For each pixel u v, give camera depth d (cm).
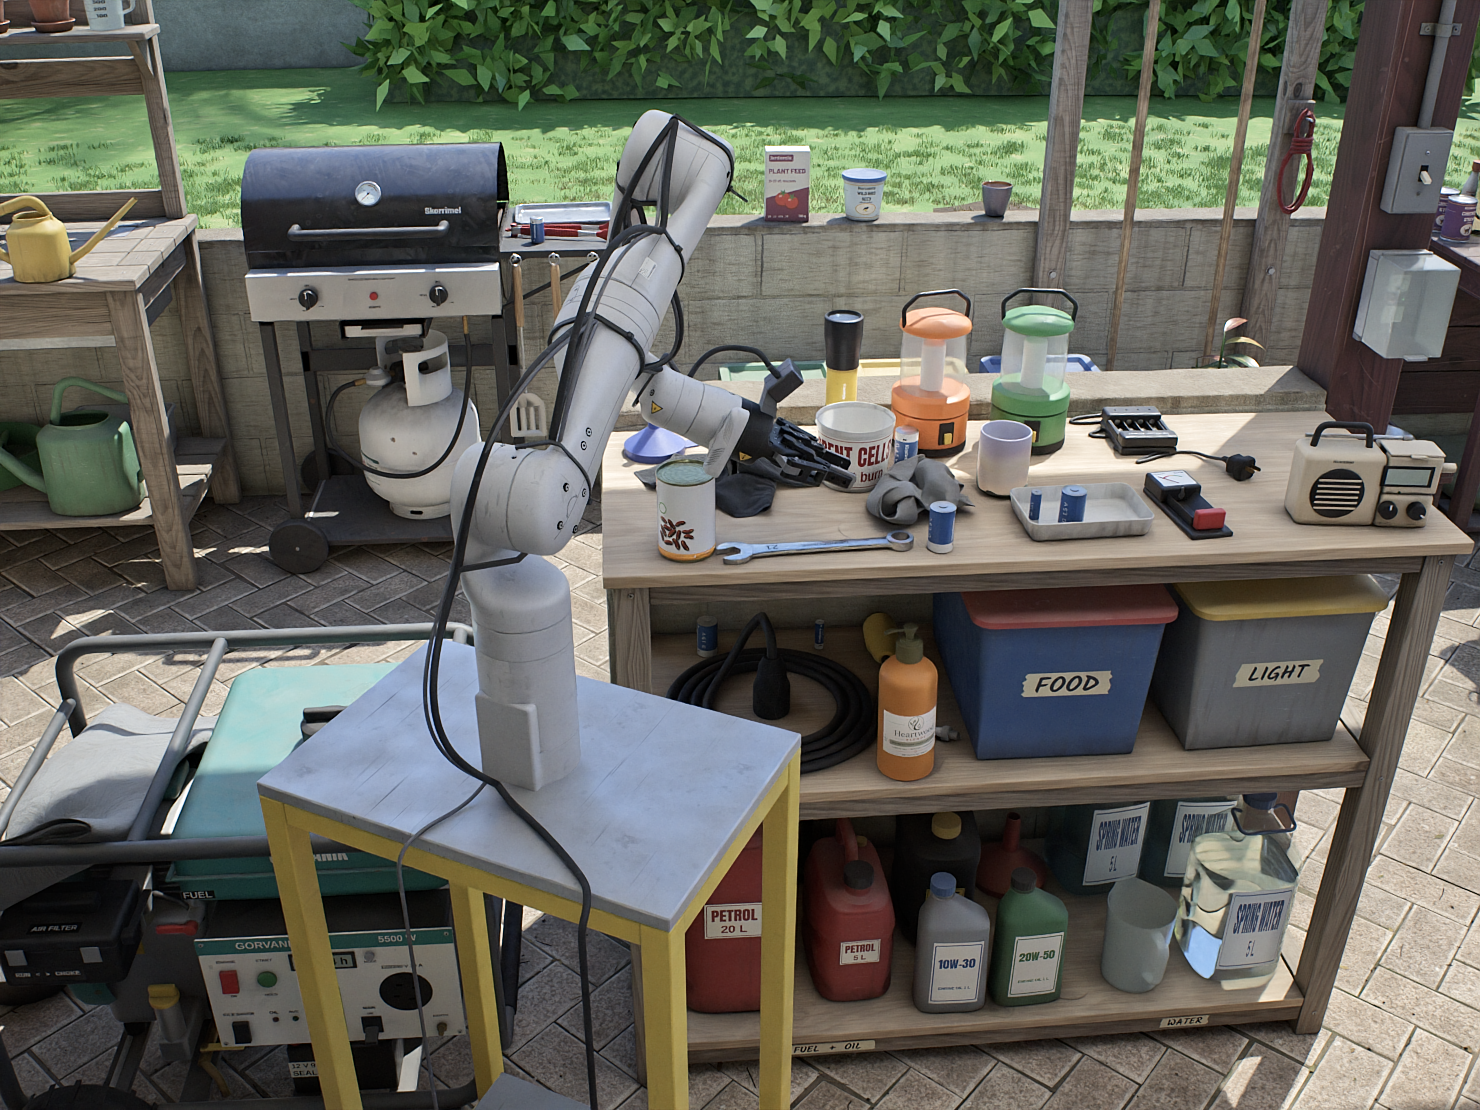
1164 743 204.5
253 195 322.0
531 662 128.1
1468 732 302.0
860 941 216.8
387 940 185.6
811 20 894.0
